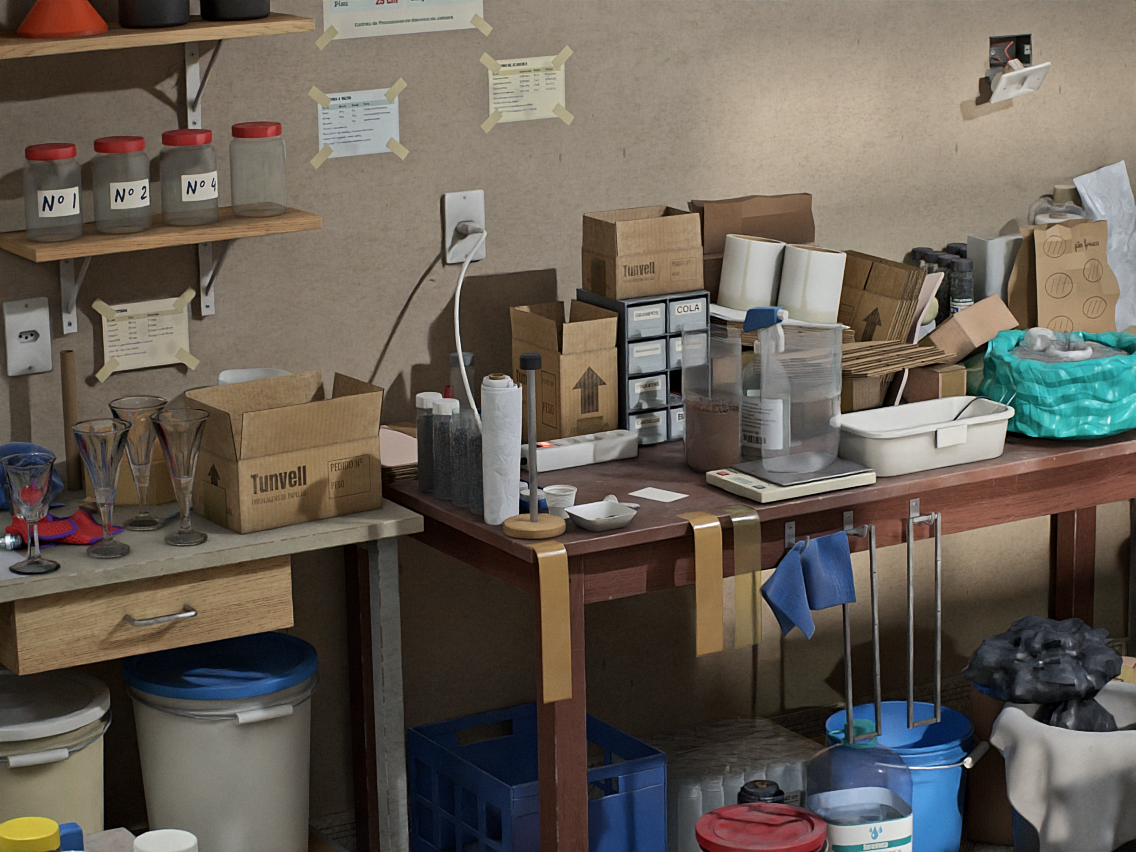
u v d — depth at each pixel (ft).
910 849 15.822
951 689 18.965
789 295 16.717
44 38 14.484
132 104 15.399
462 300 16.630
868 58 17.738
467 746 17.041
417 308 16.494
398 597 14.904
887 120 17.894
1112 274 17.742
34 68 15.082
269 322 16.046
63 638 14.005
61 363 15.232
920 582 18.694
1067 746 15.337
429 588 16.870
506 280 16.751
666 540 14.699
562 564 14.192
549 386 15.866
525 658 17.288
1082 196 18.172
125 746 16.072
